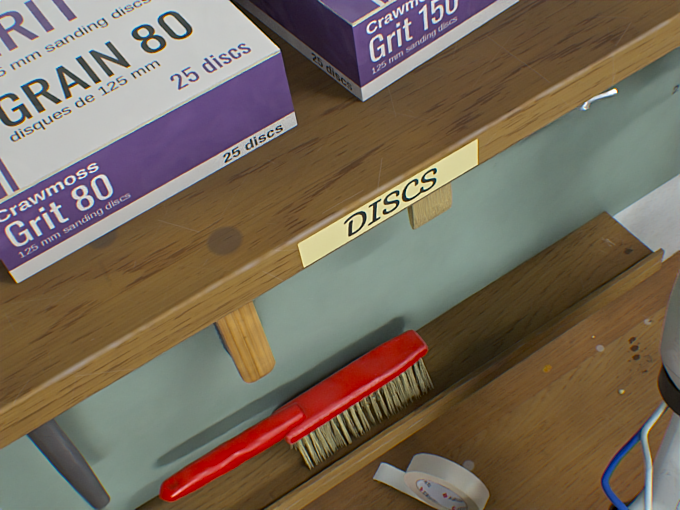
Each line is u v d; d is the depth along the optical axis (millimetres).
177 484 827
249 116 387
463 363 941
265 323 812
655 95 930
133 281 367
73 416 748
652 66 891
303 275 797
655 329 1211
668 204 1168
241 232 375
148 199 385
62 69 383
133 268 371
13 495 772
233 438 845
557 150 894
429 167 387
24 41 398
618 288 969
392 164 387
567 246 1010
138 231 382
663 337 631
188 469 827
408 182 386
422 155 387
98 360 351
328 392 870
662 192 1136
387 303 904
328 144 398
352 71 402
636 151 984
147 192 382
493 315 970
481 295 987
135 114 361
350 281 843
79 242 379
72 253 380
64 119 365
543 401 1171
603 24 421
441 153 387
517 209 925
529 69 410
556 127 867
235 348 717
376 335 933
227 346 723
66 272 374
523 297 979
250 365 739
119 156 362
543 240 999
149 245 377
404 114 403
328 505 1125
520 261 1001
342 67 408
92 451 793
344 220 379
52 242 370
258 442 840
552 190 939
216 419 869
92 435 779
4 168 352
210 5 396
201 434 872
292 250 373
